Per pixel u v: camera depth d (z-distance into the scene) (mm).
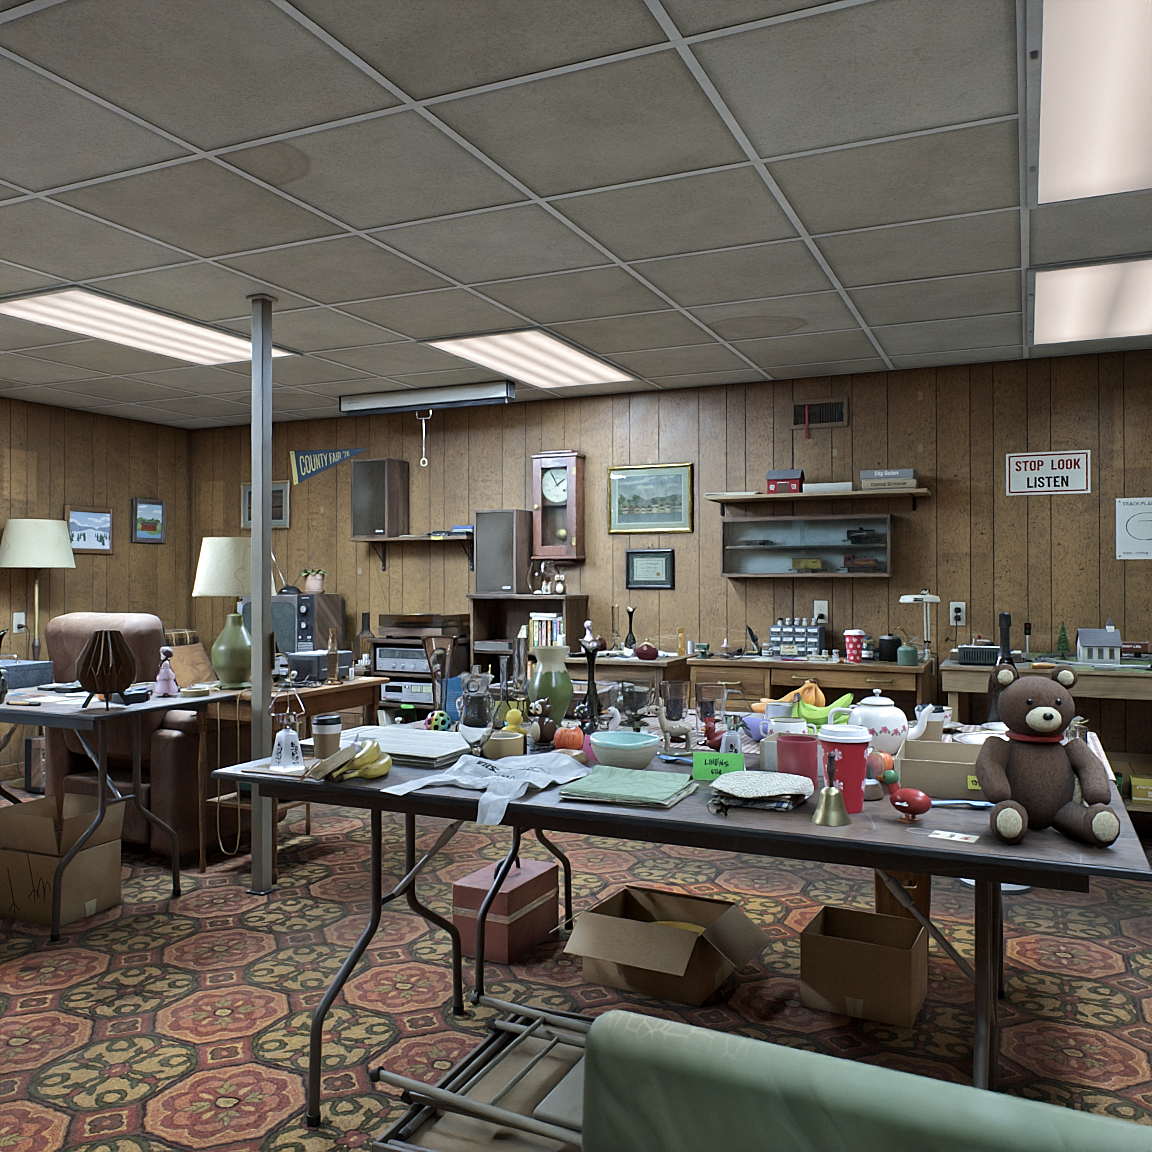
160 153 2423
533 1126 1949
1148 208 2794
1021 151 2413
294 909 3463
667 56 1975
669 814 1764
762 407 5249
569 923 3264
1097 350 4555
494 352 4541
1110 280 3440
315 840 4370
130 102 2162
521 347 4443
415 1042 2473
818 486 4926
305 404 5964
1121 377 4553
